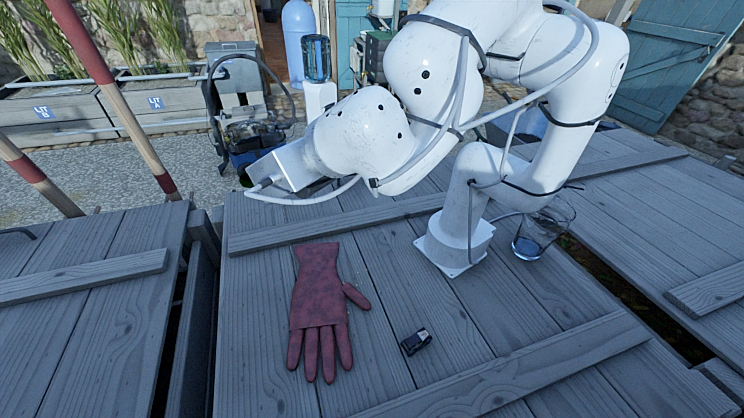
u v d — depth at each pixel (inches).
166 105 112.60
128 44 112.56
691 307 22.03
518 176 17.13
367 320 21.27
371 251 26.38
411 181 12.03
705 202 33.42
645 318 39.79
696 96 118.38
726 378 19.44
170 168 99.34
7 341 19.44
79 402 16.91
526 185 16.25
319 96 81.47
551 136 13.65
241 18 130.42
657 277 24.98
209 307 29.25
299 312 21.01
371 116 10.04
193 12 124.08
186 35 119.88
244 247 25.43
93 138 111.88
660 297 23.45
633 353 19.94
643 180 36.62
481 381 17.70
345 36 146.73
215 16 128.03
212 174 97.25
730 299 22.66
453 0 10.44
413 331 20.72
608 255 26.77
